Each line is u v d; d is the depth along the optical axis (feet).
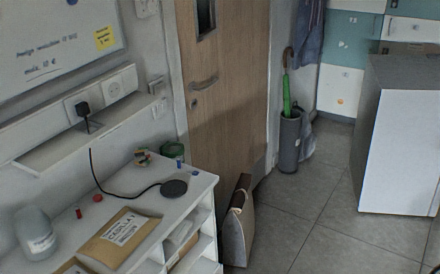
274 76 8.195
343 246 7.412
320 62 10.667
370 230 7.722
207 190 4.425
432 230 7.662
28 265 3.619
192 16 5.266
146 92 4.851
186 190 4.362
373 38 9.426
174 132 5.582
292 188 8.836
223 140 6.949
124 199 4.319
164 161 4.880
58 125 3.749
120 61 4.356
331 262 7.117
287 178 9.138
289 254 7.297
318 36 8.143
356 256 7.210
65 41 3.660
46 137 3.671
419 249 7.290
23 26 3.284
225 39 6.135
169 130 5.466
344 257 7.200
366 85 7.843
